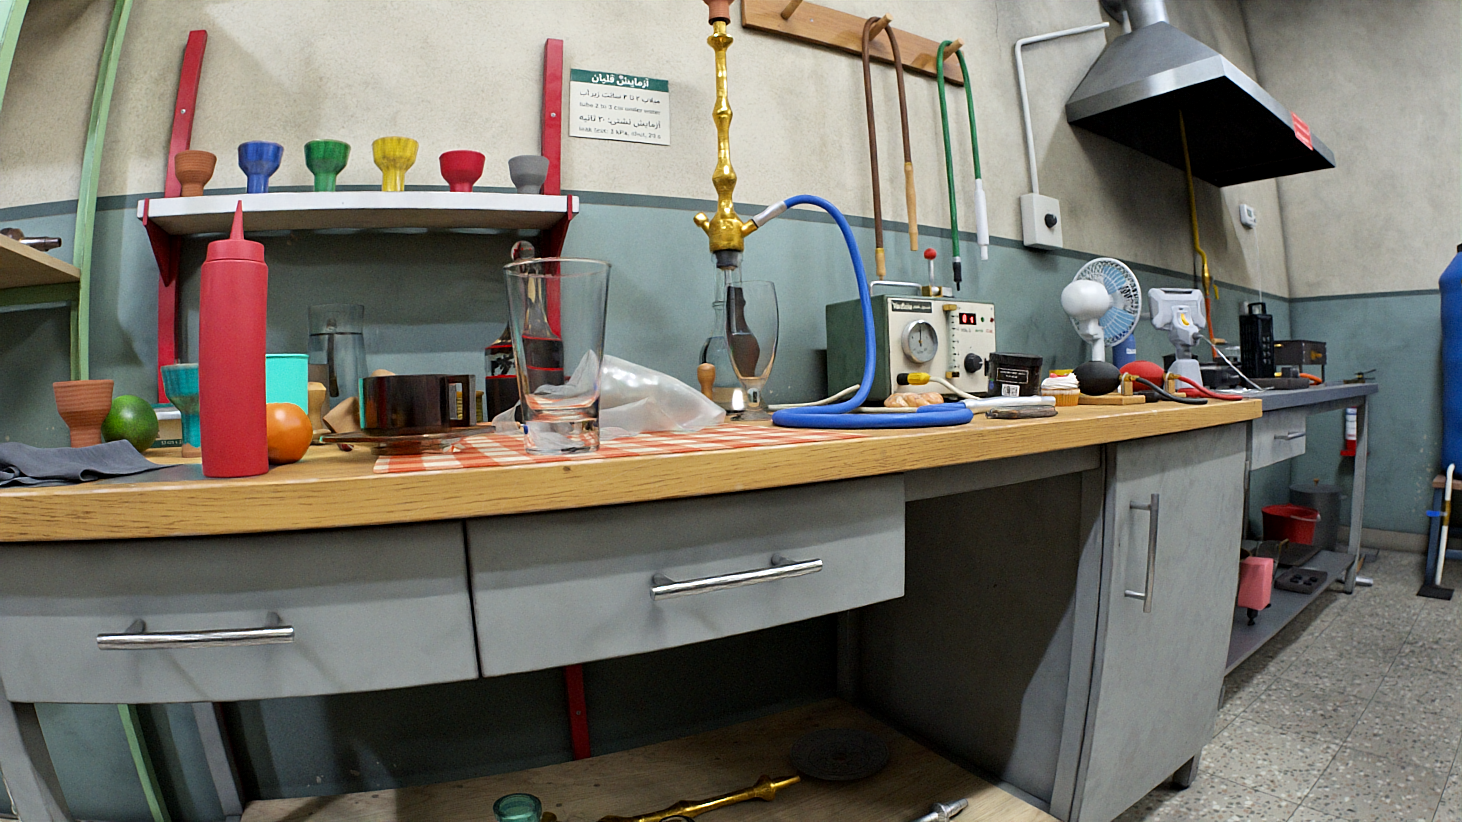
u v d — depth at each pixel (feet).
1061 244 5.758
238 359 1.375
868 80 4.666
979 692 3.651
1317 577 5.673
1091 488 2.880
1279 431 4.341
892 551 2.186
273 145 2.905
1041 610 3.268
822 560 2.064
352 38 3.346
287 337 3.296
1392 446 7.474
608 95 4.058
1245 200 8.220
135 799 2.764
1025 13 5.868
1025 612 3.365
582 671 4.072
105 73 2.579
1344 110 7.567
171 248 2.906
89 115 2.642
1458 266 5.421
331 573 1.458
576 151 3.992
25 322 2.547
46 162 2.536
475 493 1.550
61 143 2.572
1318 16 7.534
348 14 3.319
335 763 3.380
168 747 2.909
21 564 1.080
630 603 1.797
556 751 3.994
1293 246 8.860
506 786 3.553
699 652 4.424
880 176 5.011
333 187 3.116
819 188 4.766
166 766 2.890
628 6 4.097
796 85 4.673
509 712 3.866
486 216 3.430
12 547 1.069
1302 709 4.134
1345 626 5.405
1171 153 7.101
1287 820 2.918
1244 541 7.562
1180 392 3.766
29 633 1.078
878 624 4.497
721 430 2.531
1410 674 4.020
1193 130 7.318
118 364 2.845
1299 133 5.421
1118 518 2.788
